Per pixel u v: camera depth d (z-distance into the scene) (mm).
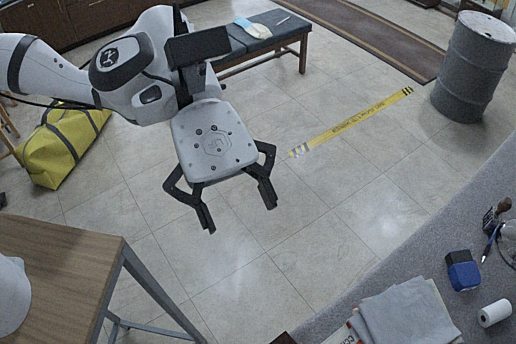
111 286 544
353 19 3354
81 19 3015
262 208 1832
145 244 1701
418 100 2418
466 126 2218
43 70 502
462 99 2095
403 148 2089
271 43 2210
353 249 1644
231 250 1671
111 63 432
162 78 423
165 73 440
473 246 566
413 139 2141
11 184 2000
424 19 3433
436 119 2271
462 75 2000
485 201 631
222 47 343
